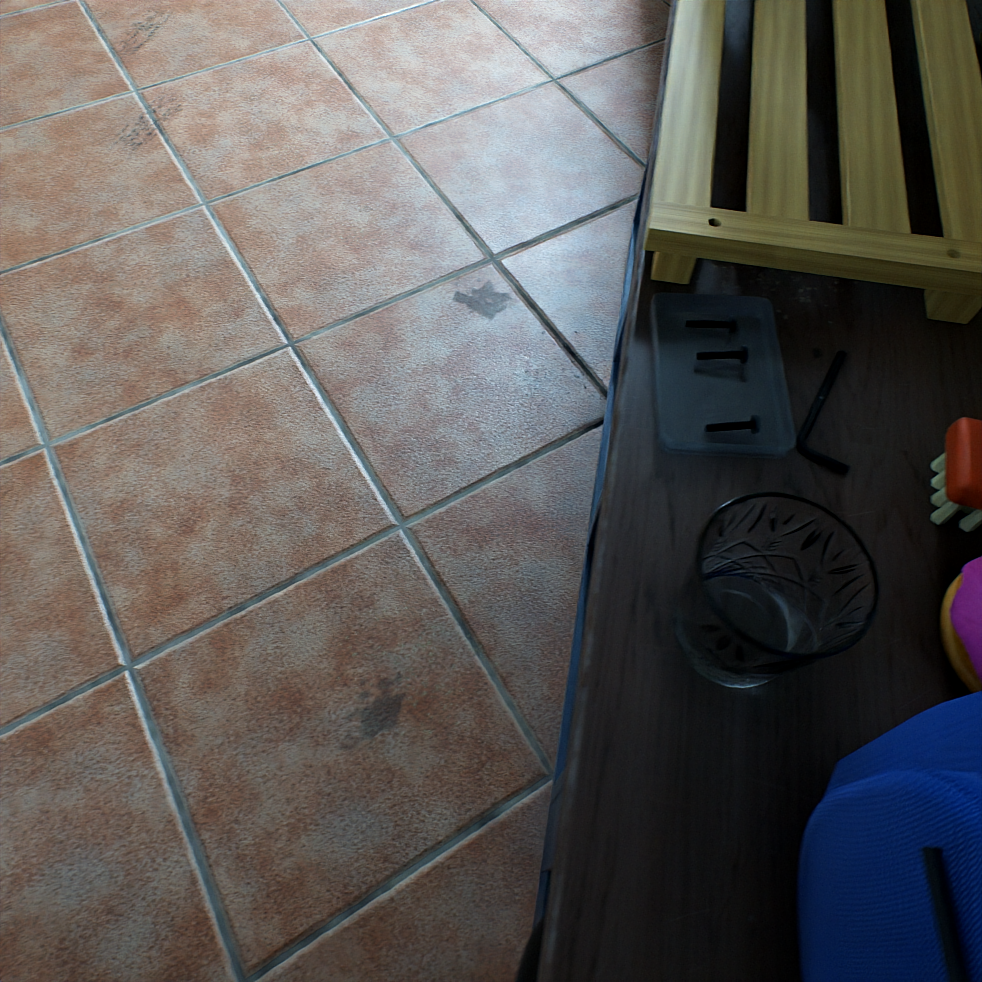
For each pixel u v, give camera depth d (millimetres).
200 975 717
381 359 1098
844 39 634
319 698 848
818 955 269
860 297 548
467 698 850
